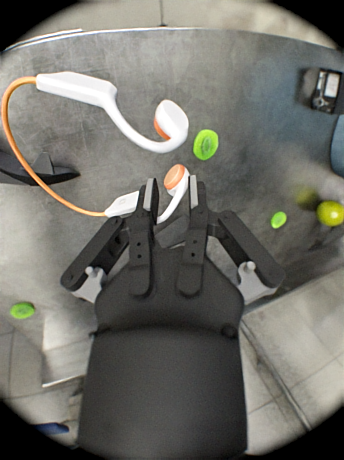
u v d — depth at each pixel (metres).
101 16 0.779
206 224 0.141
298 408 0.372
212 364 0.075
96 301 0.117
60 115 0.249
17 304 0.390
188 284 0.108
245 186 0.430
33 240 0.331
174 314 0.107
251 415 0.403
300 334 0.536
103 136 0.282
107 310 0.112
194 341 0.078
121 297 0.116
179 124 0.137
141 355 0.074
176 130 0.135
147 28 0.226
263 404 0.418
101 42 0.219
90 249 0.138
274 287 0.115
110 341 0.082
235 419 0.069
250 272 0.121
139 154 0.315
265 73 0.307
